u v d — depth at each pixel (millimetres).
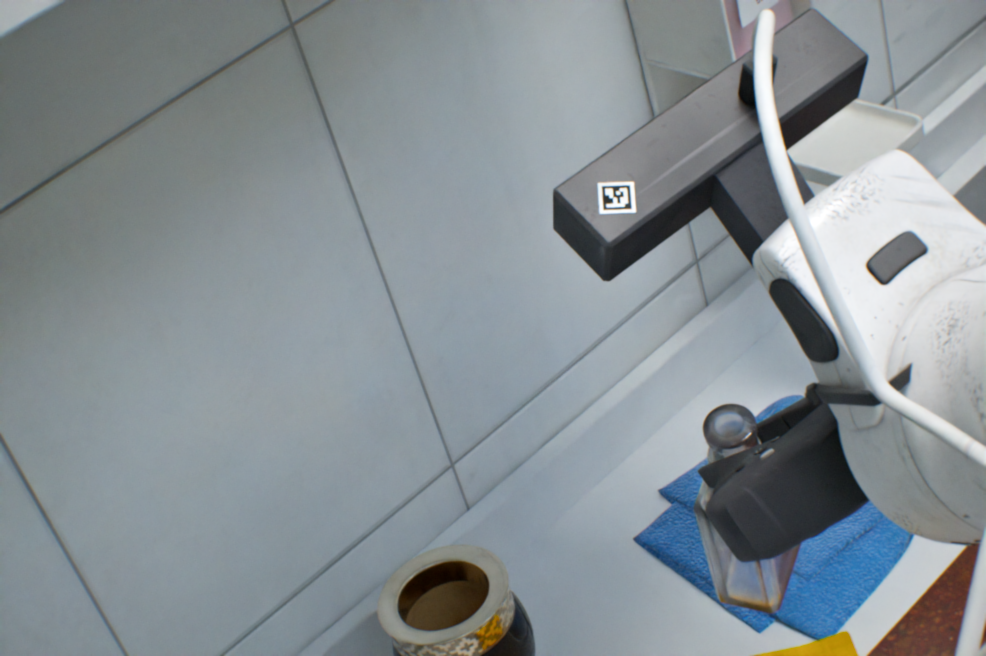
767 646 1009
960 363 464
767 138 473
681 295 1197
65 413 871
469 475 1101
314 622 1043
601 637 1051
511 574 1118
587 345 1142
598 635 1053
